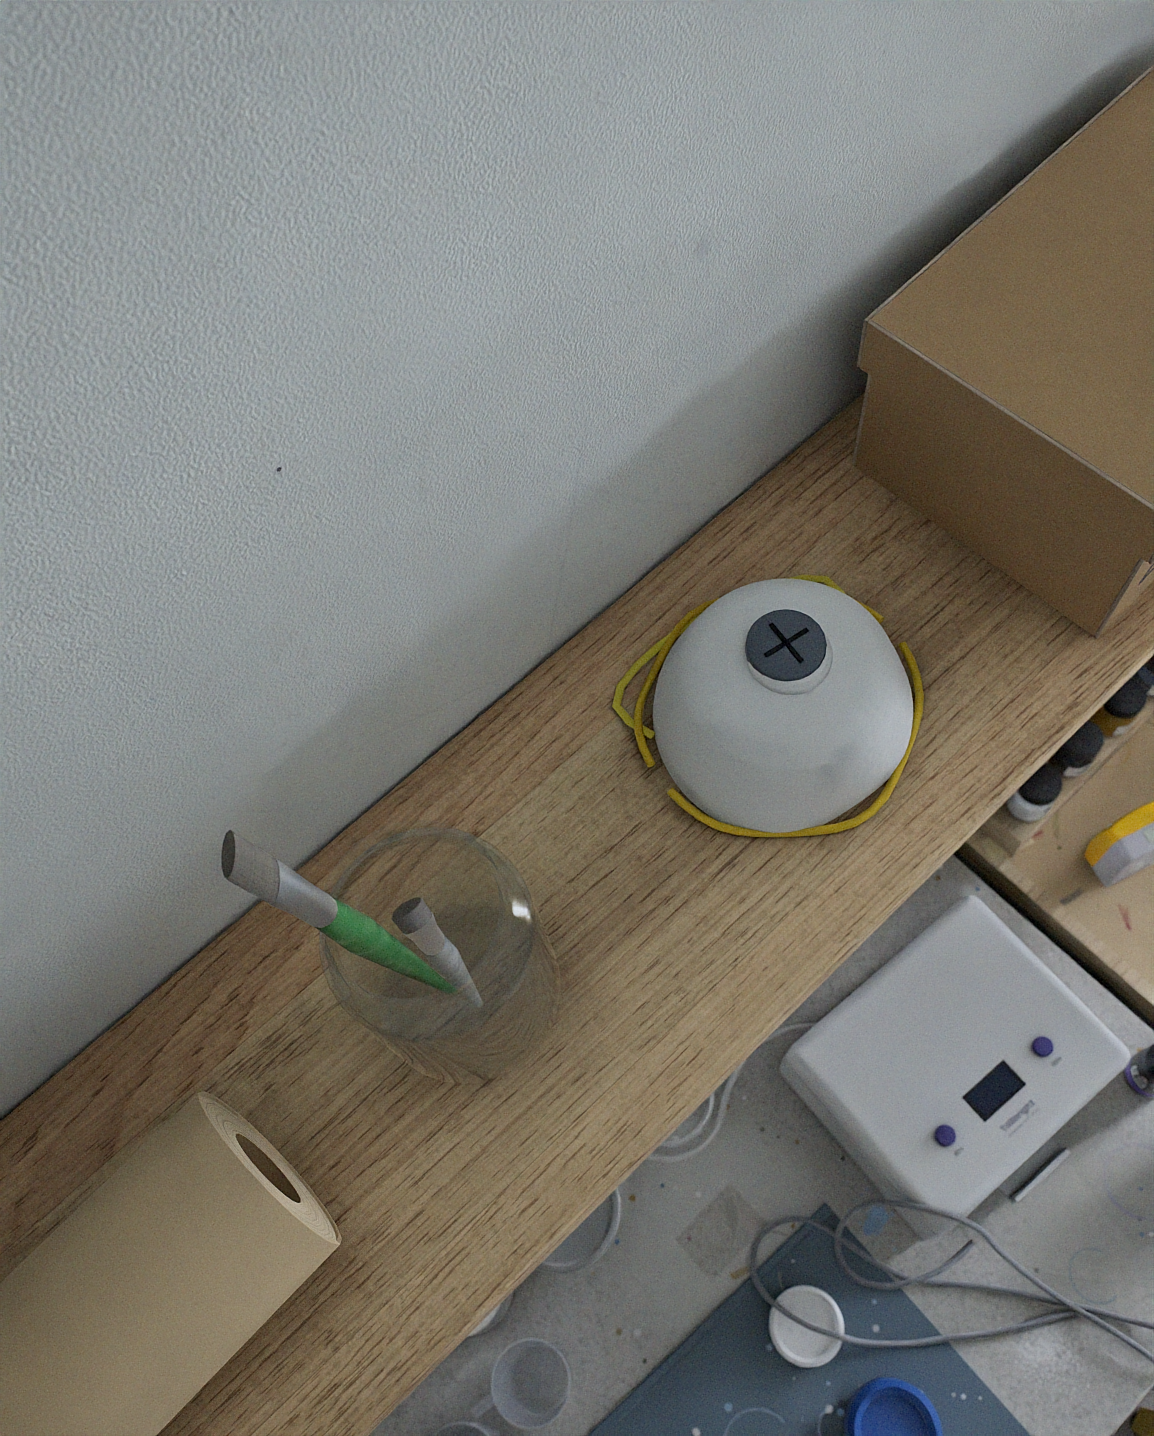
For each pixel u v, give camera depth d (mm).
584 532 544
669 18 368
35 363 296
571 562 554
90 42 255
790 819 537
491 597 525
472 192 359
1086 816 1289
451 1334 477
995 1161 1060
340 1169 505
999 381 518
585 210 400
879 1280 1122
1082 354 520
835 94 454
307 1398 471
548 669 594
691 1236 1151
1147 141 568
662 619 601
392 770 568
